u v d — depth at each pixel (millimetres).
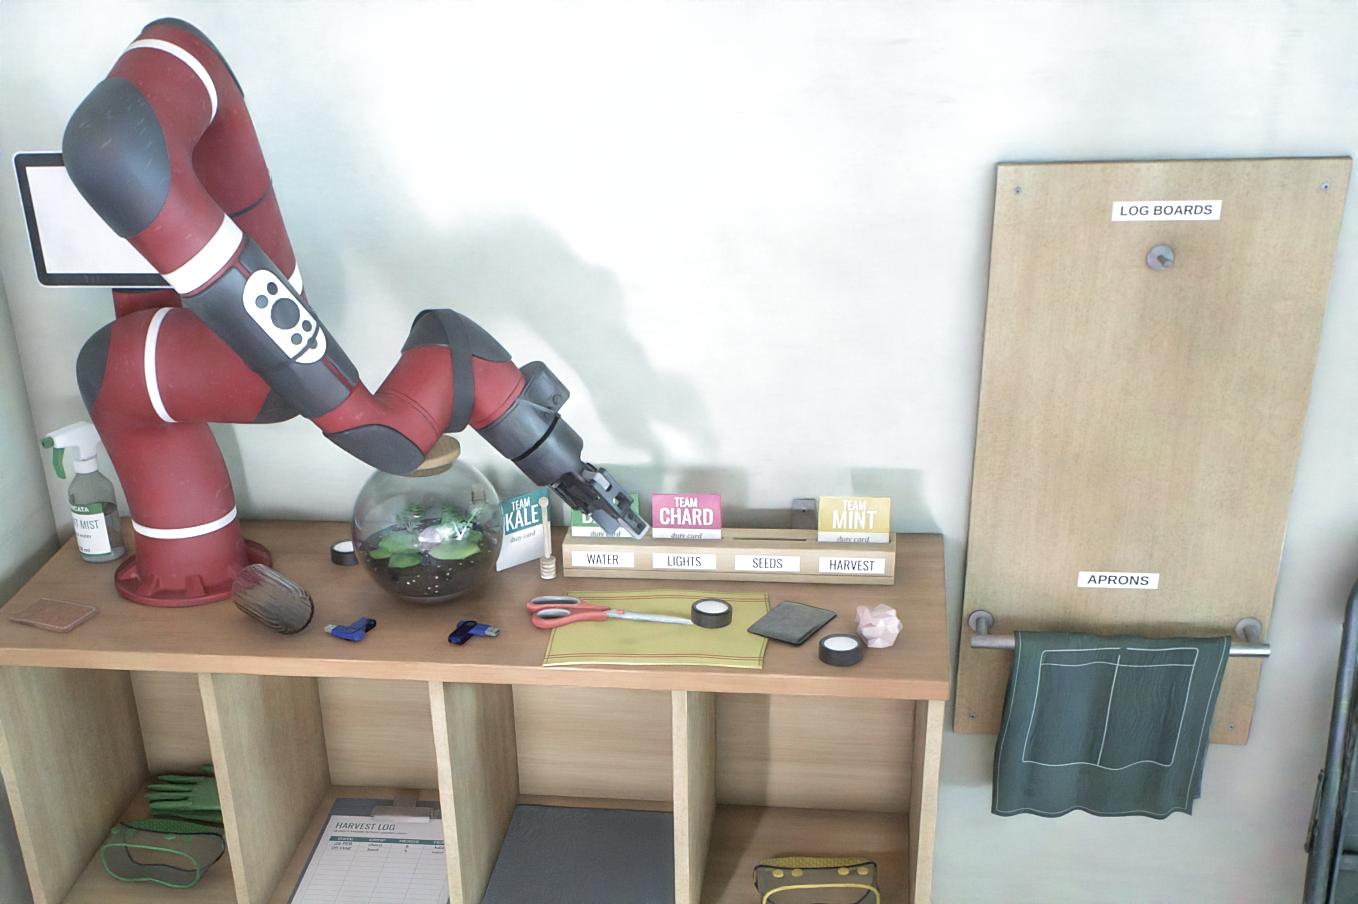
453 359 1882
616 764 2578
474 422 1944
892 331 2199
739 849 2474
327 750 2661
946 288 2159
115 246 2101
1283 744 2394
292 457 2443
